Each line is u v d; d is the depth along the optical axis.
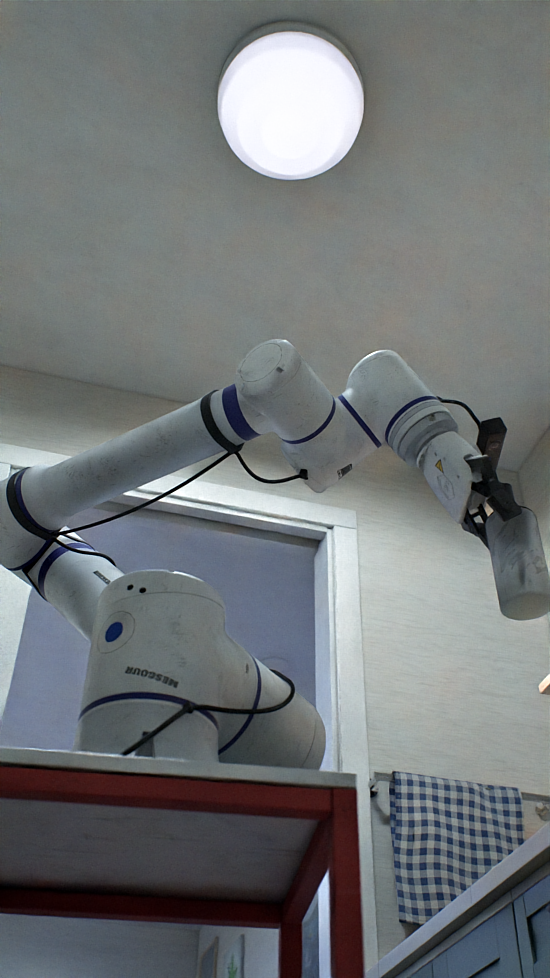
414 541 2.722
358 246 2.415
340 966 0.801
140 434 1.483
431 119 2.162
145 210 2.345
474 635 2.564
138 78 2.100
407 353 2.674
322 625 2.518
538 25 2.006
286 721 1.221
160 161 2.247
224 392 1.426
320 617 2.552
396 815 2.075
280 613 3.634
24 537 1.599
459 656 2.506
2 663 2.192
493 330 2.610
